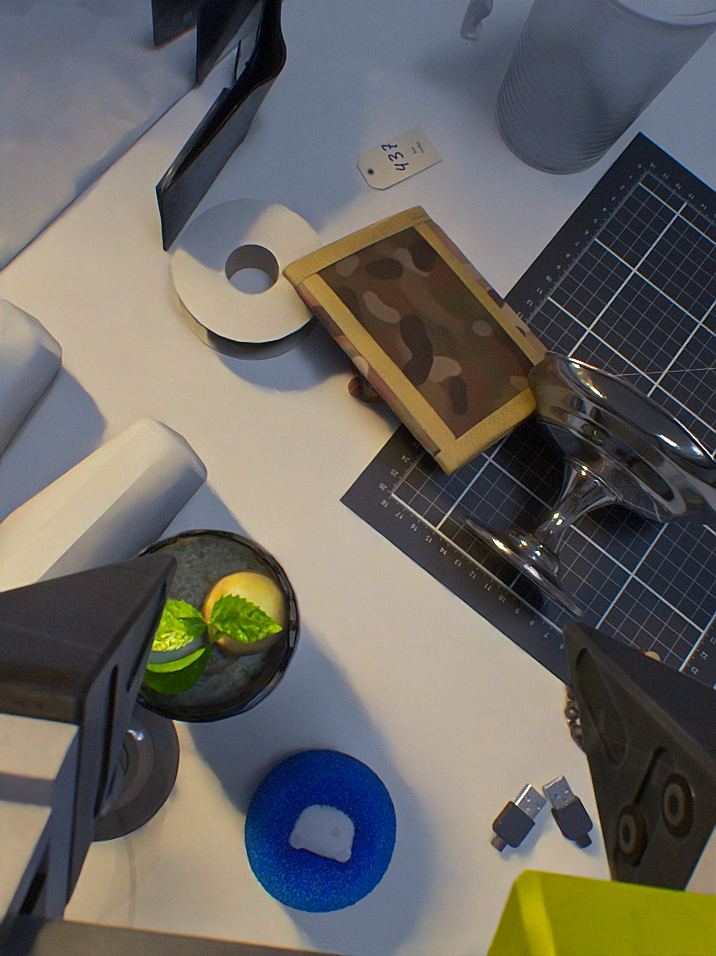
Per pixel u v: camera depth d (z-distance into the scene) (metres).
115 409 0.409
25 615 0.104
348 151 0.458
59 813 0.085
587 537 0.429
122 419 0.409
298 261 0.387
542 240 0.465
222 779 0.381
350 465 0.421
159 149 0.442
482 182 0.467
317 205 0.449
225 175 0.444
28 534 0.339
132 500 0.349
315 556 0.409
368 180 0.455
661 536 0.436
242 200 0.412
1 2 0.443
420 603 0.412
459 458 0.367
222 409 0.417
